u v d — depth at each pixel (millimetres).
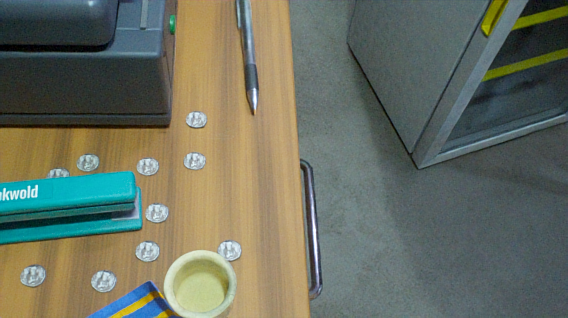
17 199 412
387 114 1651
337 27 1799
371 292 1396
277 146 498
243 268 444
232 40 552
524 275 1441
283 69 539
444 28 1254
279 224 463
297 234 460
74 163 479
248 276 441
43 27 389
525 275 1441
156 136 496
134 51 418
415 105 1468
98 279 431
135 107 469
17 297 423
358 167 1562
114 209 431
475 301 1401
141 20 434
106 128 497
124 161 482
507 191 1554
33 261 437
